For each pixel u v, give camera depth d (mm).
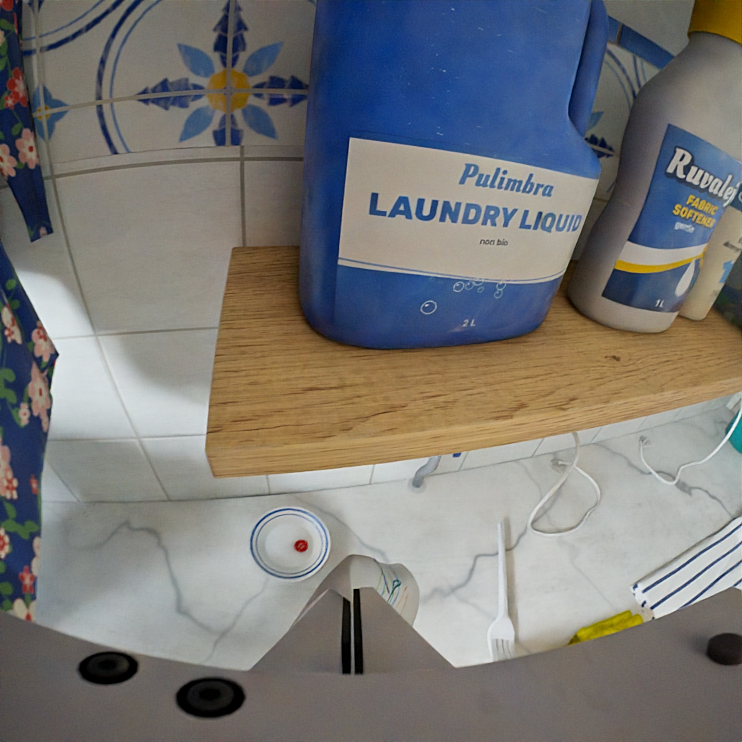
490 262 179
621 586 450
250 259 272
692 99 152
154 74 190
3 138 143
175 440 416
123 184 233
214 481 483
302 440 153
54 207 224
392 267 170
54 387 326
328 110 134
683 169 178
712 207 194
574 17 106
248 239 289
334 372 187
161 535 449
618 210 224
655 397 207
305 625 80
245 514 498
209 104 215
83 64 168
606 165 306
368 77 119
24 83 141
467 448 183
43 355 219
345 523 509
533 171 152
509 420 177
